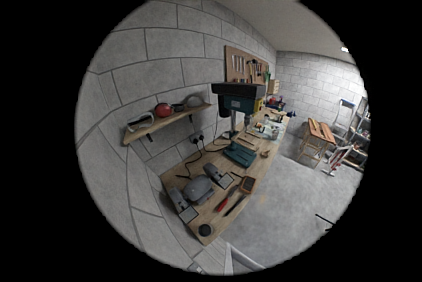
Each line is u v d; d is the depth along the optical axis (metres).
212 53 0.651
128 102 0.366
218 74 0.796
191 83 0.641
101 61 0.160
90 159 0.086
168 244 0.135
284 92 2.162
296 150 1.911
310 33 0.558
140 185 0.290
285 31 0.758
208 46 0.593
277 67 1.964
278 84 2.054
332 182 0.949
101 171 0.110
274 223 0.776
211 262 0.162
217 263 0.172
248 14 0.565
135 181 0.269
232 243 0.630
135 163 0.375
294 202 0.955
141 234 0.094
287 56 1.629
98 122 0.164
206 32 0.515
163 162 0.680
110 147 0.203
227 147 0.948
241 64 0.943
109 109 0.276
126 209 0.119
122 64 0.259
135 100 0.396
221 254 0.290
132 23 0.172
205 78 0.714
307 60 1.338
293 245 0.420
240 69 0.945
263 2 0.338
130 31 0.194
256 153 0.889
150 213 0.208
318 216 0.585
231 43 0.736
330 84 1.179
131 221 0.103
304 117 2.014
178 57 0.482
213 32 0.552
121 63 0.252
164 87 0.506
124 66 0.273
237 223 0.867
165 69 0.460
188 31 0.426
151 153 0.576
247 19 0.668
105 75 0.209
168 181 0.638
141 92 0.407
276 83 1.858
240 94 0.499
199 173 0.724
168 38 0.370
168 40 0.377
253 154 0.842
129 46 0.239
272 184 1.320
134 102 0.395
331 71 1.031
